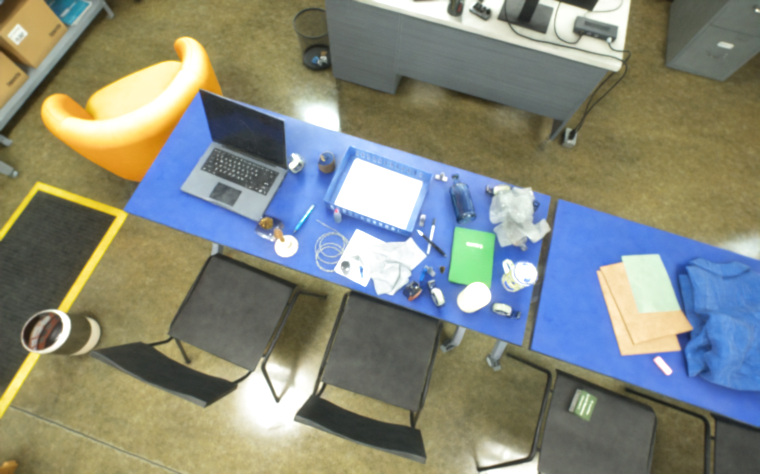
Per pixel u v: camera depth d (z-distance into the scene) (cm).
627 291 131.2
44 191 219.0
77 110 183.6
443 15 176.5
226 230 135.5
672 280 133.8
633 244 138.2
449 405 186.9
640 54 270.5
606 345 125.4
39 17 228.6
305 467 175.9
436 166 147.1
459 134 242.4
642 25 280.4
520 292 130.7
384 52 208.4
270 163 142.8
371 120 244.1
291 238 133.4
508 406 187.5
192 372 131.6
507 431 183.6
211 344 150.5
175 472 173.7
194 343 150.4
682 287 131.6
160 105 160.7
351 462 177.2
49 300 197.7
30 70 235.2
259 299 157.6
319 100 248.4
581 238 138.4
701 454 182.6
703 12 242.2
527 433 183.6
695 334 125.2
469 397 188.4
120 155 167.8
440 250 133.3
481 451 180.3
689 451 182.9
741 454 142.7
